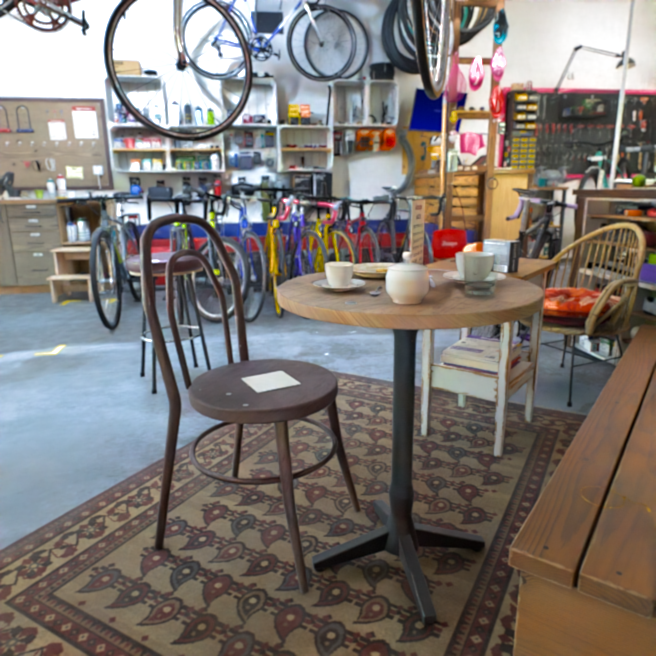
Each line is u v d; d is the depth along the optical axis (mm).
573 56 5770
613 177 3172
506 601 1282
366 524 1582
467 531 1544
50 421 2332
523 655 862
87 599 1305
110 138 5201
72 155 5412
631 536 845
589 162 5505
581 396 2532
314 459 1966
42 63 5192
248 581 1358
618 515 899
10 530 1584
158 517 1457
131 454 2031
